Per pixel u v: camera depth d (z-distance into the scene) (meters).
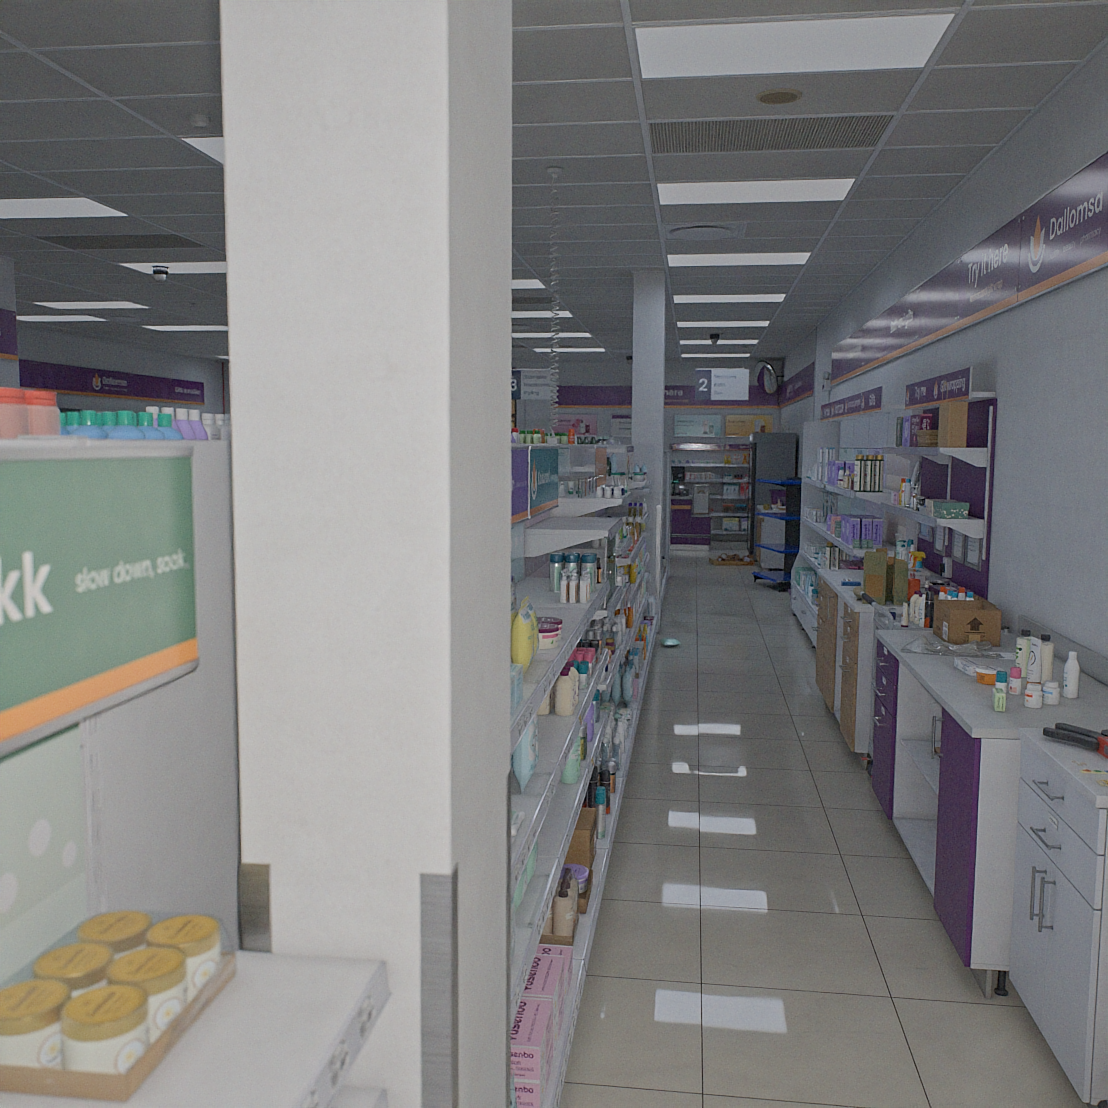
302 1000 1.282
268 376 1.325
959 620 4.676
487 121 1.500
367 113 1.276
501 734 1.711
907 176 6.186
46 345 15.149
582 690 4.107
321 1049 1.179
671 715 6.928
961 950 3.435
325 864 1.382
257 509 1.345
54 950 1.242
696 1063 3.031
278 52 1.283
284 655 1.360
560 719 3.671
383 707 1.350
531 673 2.885
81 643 1.091
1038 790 3.079
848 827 4.915
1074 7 3.809
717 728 6.617
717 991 3.431
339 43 1.272
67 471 1.061
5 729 0.973
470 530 1.441
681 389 19.714
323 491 1.331
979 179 5.948
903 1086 2.931
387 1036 1.395
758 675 8.155
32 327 14.754
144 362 17.838
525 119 5.145
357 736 1.358
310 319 1.311
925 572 6.431
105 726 1.436
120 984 1.165
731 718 6.863
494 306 1.579
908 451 6.359
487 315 1.528
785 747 6.211
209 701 1.745
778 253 8.638
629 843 4.697
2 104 4.989
